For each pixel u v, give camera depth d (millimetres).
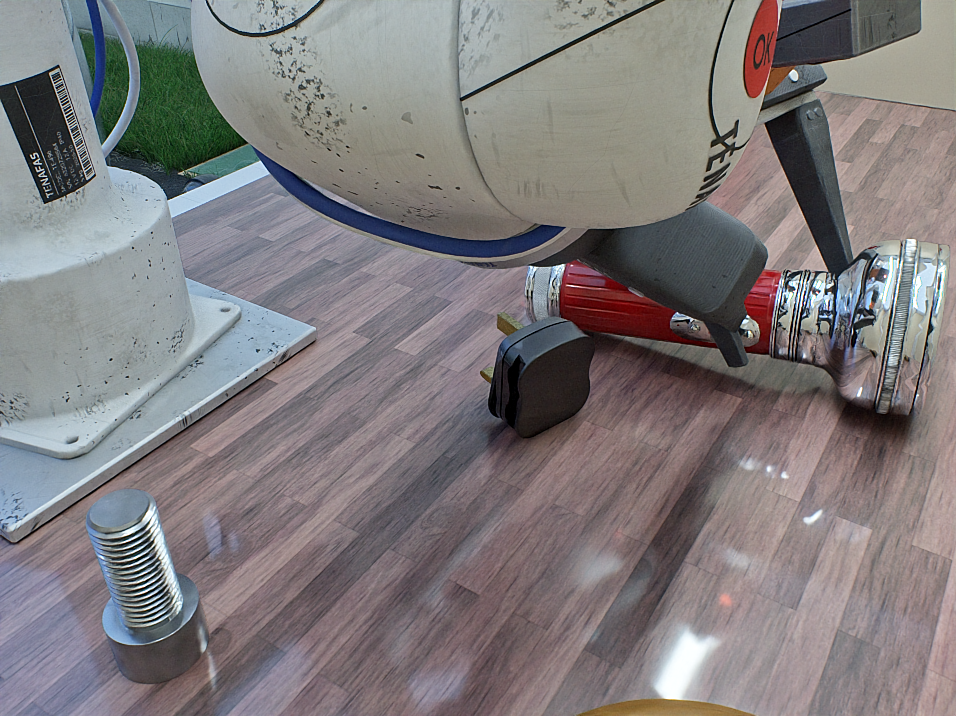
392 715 270
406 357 437
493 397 380
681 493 354
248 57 168
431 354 439
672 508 346
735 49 149
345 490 355
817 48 321
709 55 144
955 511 346
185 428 389
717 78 148
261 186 620
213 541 332
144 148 3004
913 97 763
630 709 239
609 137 149
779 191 611
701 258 261
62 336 355
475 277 507
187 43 3946
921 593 311
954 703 275
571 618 301
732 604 306
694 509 346
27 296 340
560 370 371
